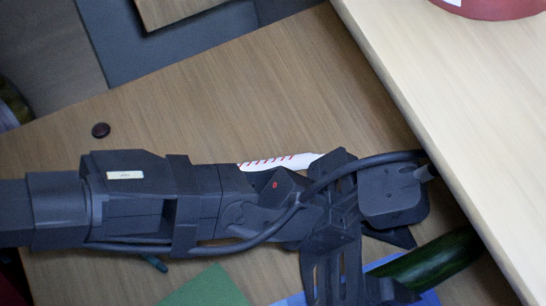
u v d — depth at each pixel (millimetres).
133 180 640
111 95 993
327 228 701
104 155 661
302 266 753
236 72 997
